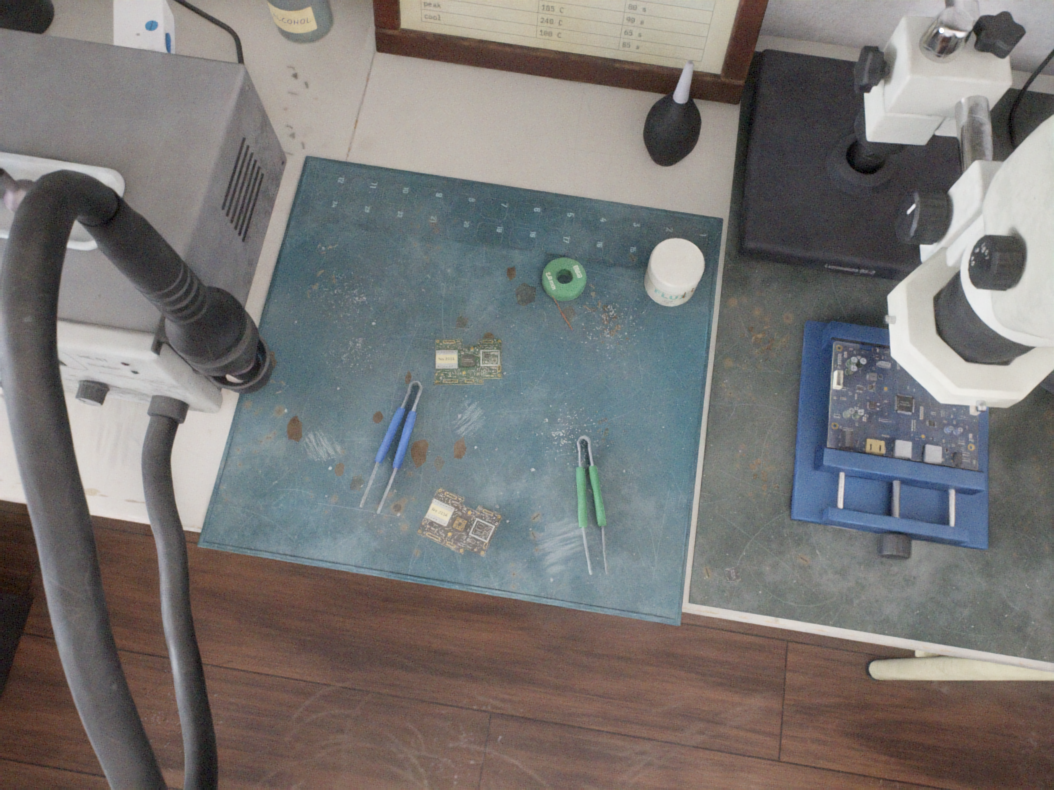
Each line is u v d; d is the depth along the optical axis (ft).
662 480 2.510
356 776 4.530
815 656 4.757
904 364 2.157
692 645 4.762
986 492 2.481
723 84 2.842
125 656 4.690
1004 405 2.127
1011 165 1.723
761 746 4.611
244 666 4.685
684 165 2.843
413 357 2.611
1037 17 2.839
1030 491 2.524
